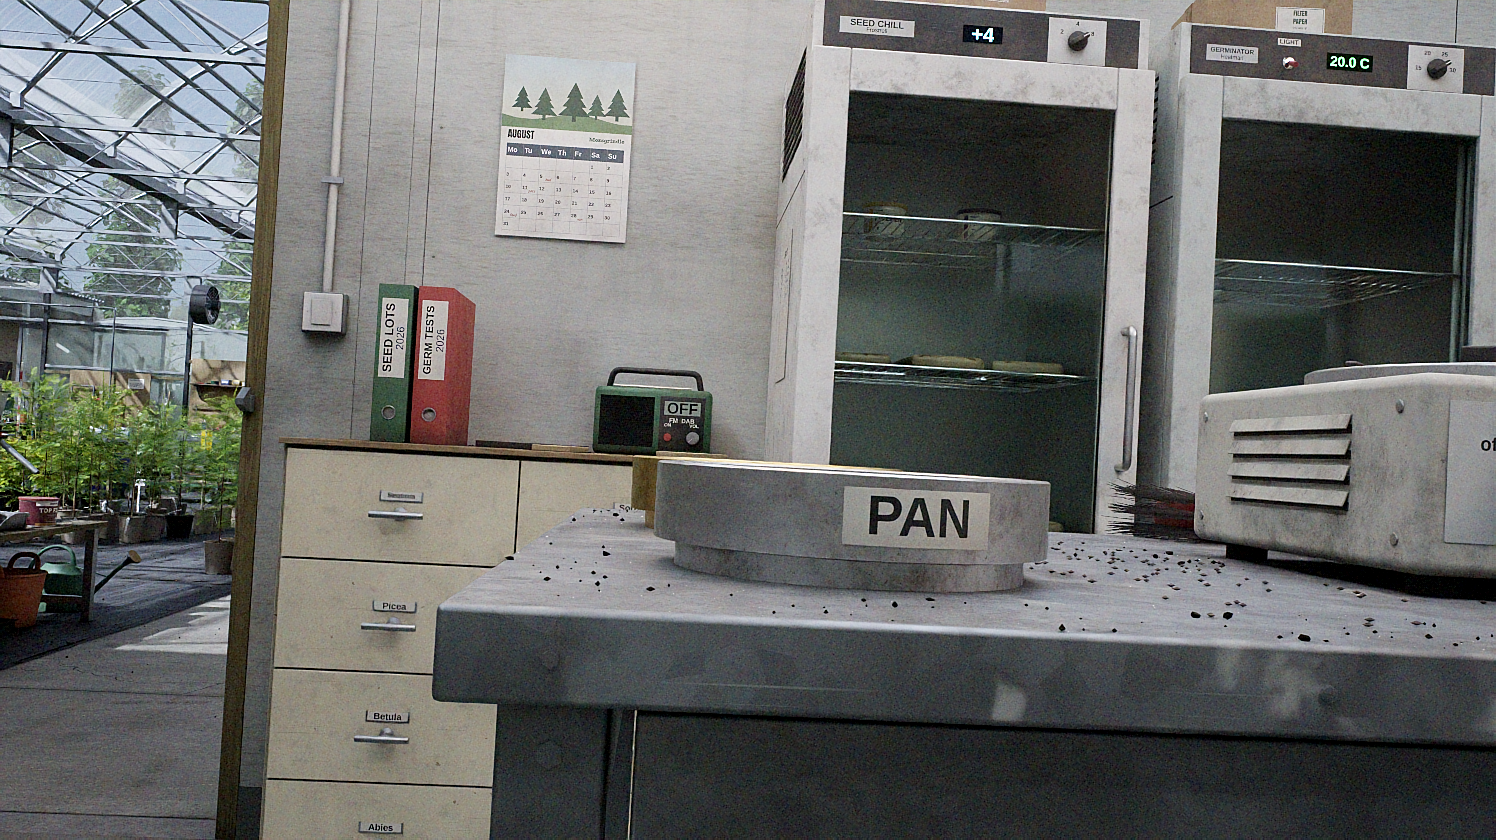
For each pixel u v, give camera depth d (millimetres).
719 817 443
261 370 2819
